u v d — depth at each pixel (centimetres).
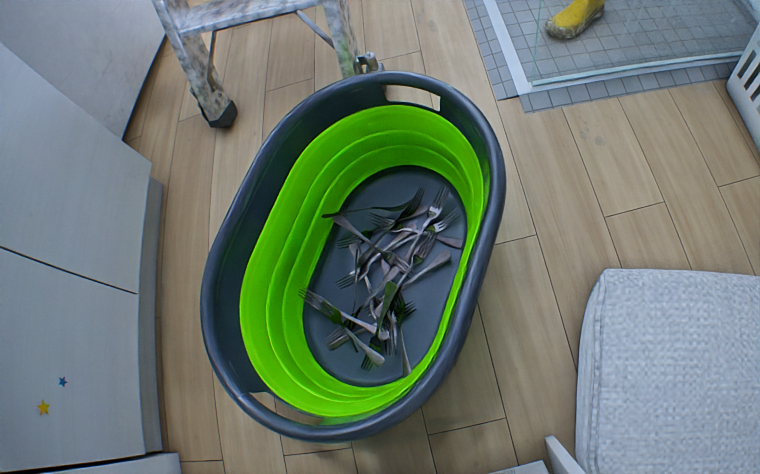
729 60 100.1
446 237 81.2
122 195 68.2
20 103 43.0
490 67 99.8
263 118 96.0
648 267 79.0
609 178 87.1
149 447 60.3
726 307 64.9
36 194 45.5
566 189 86.2
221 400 68.9
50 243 47.2
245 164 90.7
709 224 82.3
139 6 94.5
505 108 94.8
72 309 49.1
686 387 59.9
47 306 43.9
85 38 75.0
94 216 59.0
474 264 52.8
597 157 89.2
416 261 79.2
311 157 70.1
